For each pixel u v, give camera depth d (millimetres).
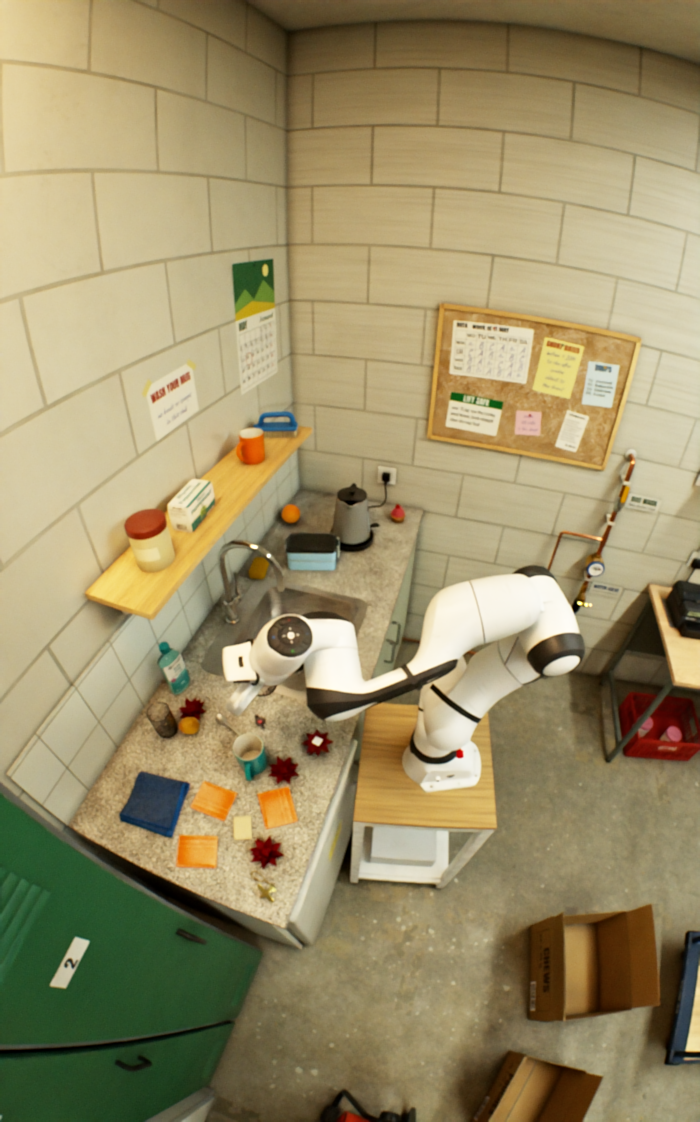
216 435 1417
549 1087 843
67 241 680
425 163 1264
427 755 1089
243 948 1041
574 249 1302
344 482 2146
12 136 461
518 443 1781
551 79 961
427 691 998
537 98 1019
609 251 1265
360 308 1648
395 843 1523
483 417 1760
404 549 1873
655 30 641
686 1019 846
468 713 905
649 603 1969
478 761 1203
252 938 1386
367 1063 999
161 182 854
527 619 712
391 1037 1084
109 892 446
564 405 1632
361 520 1797
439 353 1654
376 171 1321
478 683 903
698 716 2150
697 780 1842
